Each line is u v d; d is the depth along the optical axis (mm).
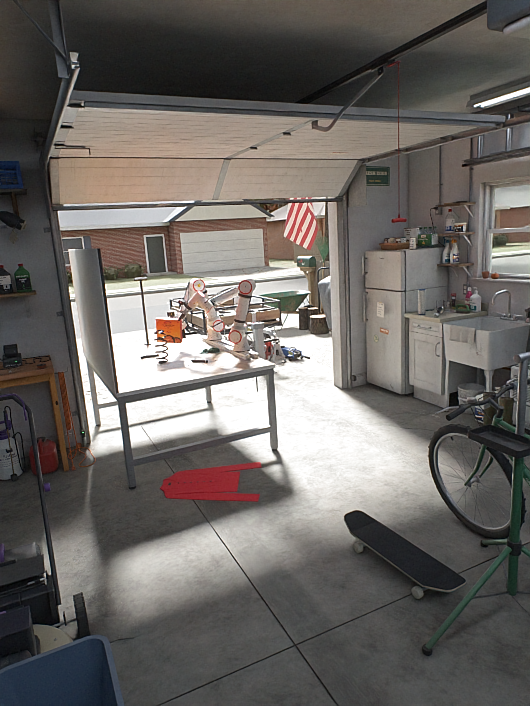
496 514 3130
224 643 2263
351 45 2846
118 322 11783
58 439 4445
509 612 2341
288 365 6980
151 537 3110
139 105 2469
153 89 3440
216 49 2782
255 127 3158
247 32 2576
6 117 3929
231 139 3499
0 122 3947
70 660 1563
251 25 2494
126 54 2775
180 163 4196
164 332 4442
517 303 4668
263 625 2353
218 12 2328
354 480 3663
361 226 5538
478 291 5048
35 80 3110
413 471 3744
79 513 3441
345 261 5471
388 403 5226
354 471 3800
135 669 2154
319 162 4727
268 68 3152
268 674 2089
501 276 4865
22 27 2359
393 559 2600
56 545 3087
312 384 6039
